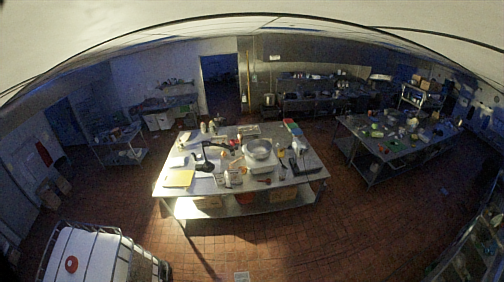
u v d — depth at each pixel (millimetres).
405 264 1304
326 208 2503
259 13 317
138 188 2799
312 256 1802
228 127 3228
